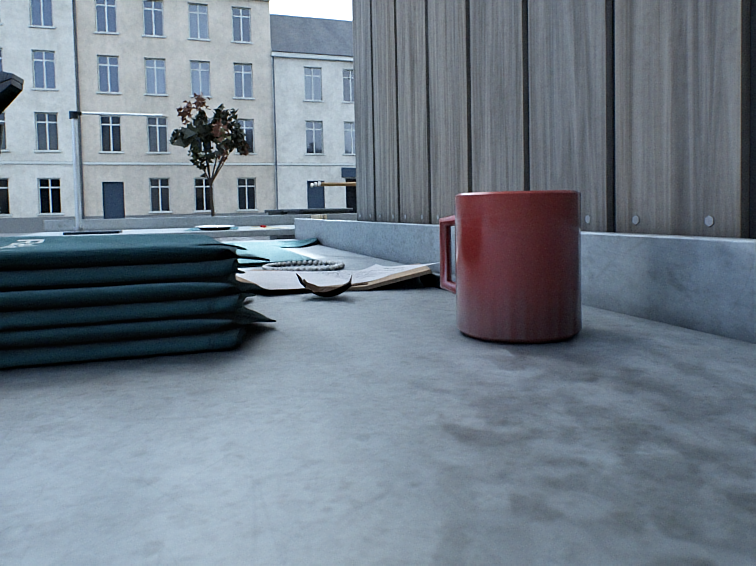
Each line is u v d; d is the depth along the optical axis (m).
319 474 0.188
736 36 0.374
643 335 0.376
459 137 0.746
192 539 0.152
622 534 0.150
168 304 0.345
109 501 0.173
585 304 0.498
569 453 0.200
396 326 0.421
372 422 0.233
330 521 0.159
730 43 0.378
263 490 0.178
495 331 0.360
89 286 0.397
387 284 0.656
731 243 0.364
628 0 0.461
